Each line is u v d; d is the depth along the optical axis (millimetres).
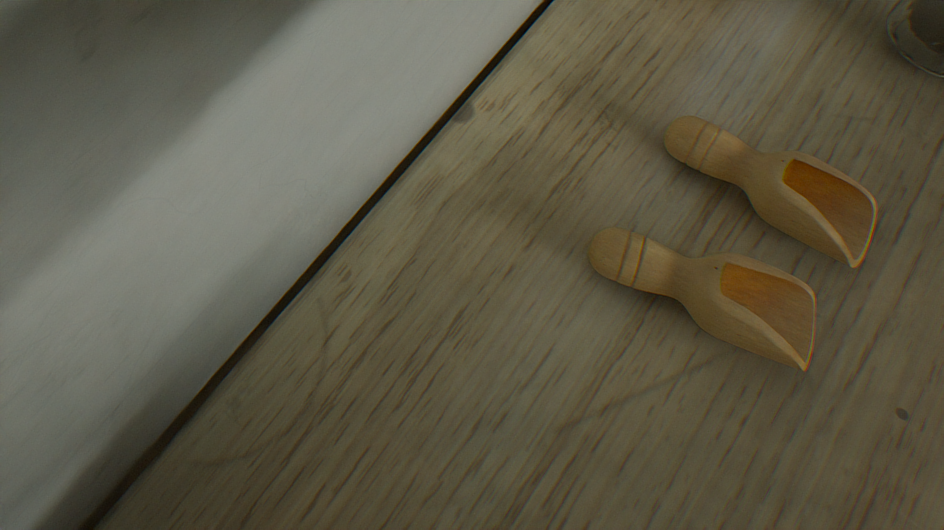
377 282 386
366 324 376
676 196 410
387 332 375
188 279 275
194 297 289
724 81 444
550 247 396
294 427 354
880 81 445
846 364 370
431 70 368
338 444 351
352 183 370
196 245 263
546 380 365
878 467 348
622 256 373
